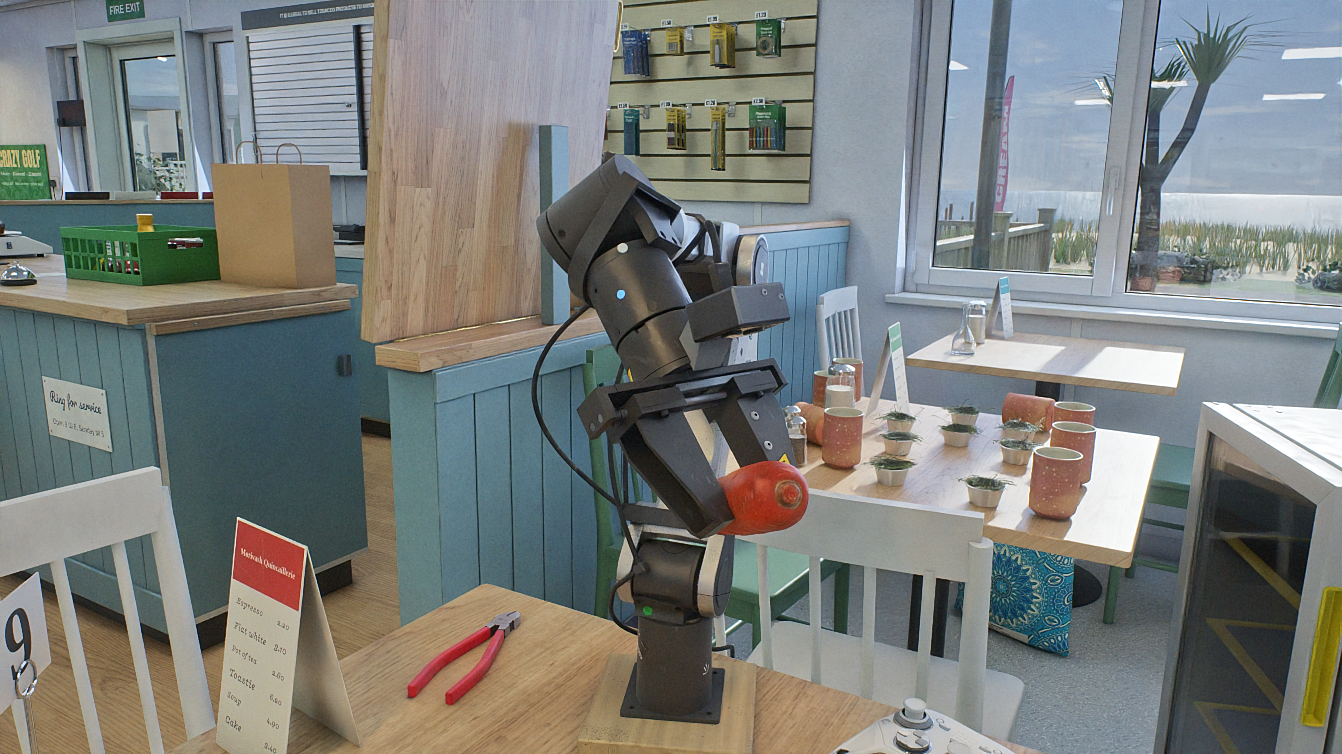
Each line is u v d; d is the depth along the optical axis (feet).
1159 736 5.746
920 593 5.724
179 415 7.344
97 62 19.265
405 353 5.422
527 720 2.732
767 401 1.902
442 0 5.334
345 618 8.461
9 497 8.615
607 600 6.560
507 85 5.981
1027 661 7.892
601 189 1.887
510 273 6.495
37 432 8.113
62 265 10.092
